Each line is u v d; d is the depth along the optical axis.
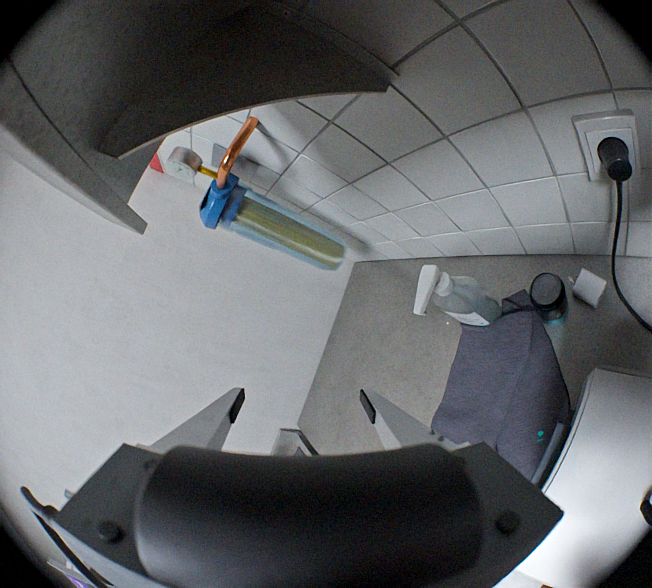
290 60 0.125
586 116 0.080
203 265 0.641
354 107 0.220
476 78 0.125
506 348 0.328
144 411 0.562
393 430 0.101
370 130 0.250
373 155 0.295
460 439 0.341
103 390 0.496
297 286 0.784
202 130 0.326
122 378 0.531
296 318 0.790
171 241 0.590
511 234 0.324
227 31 0.097
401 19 0.097
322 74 0.138
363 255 0.760
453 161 0.244
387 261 0.717
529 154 0.170
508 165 0.203
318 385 0.791
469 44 0.096
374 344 0.640
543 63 0.071
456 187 0.288
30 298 0.353
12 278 0.301
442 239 0.455
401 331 0.576
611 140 0.072
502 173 0.219
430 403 0.432
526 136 0.152
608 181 0.117
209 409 0.111
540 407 0.248
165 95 0.092
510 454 0.254
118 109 0.075
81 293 0.460
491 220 0.319
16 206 0.277
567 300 0.239
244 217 0.430
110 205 0.091
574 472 0.077
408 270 0.627
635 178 0.080
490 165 0.219
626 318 0.161
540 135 0.140
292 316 0.783
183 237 0.606
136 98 0.083
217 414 0.108
